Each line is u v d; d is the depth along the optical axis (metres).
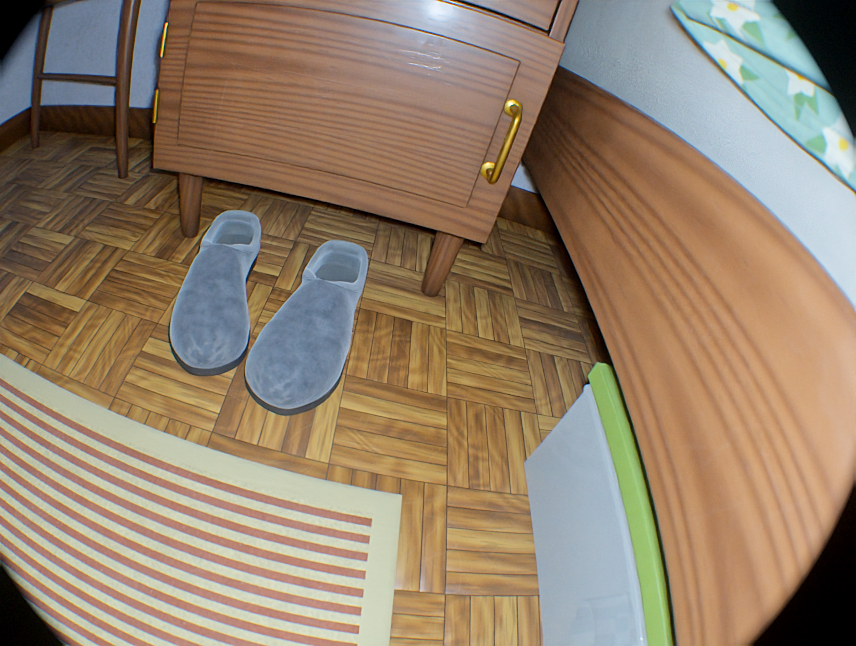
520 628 0.314
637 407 0.249
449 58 0.397
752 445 0.145
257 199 0.741
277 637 0.259
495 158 0.469
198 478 0.347
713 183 0.207
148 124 0.813
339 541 0.345
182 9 0.351
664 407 0.222
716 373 0.185
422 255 0.738
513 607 0.331
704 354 0.198
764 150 0.193
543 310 0.715
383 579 0.327
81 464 0.304
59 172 0.654
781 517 0.110
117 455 0.329
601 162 0.364
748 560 0.118
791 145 0.166
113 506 0.291
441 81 0.414
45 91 0.717
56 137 0.768
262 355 0.426
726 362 0.179
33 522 0.234
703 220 0.216
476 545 0.379
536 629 0.314
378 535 0.360
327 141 0.462
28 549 0.212
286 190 0.506
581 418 0.547
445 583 0.341
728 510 0.145
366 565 0.334
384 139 0.459
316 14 0.367
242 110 0.437
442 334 0.600
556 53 0.384
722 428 0.169
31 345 0.373
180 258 0.569
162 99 0.424
